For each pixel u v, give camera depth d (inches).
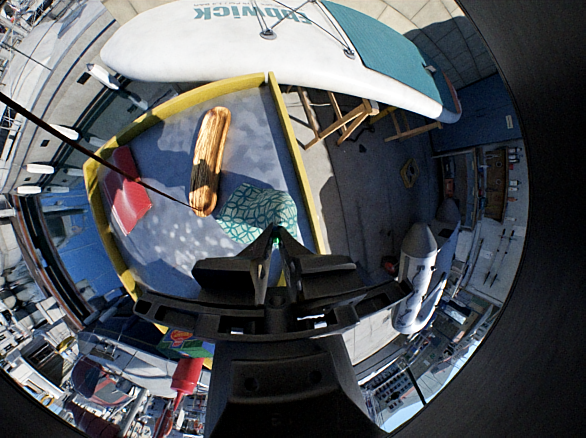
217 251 8.49
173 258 7.64
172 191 7.03
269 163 8.46
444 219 40.77
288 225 4.63
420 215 68.08
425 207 68.98
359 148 48.99
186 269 8.02
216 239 8.36
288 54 8.57
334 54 9.55
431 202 71.12
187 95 5.18
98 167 4.14
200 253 8.18
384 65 11.09
